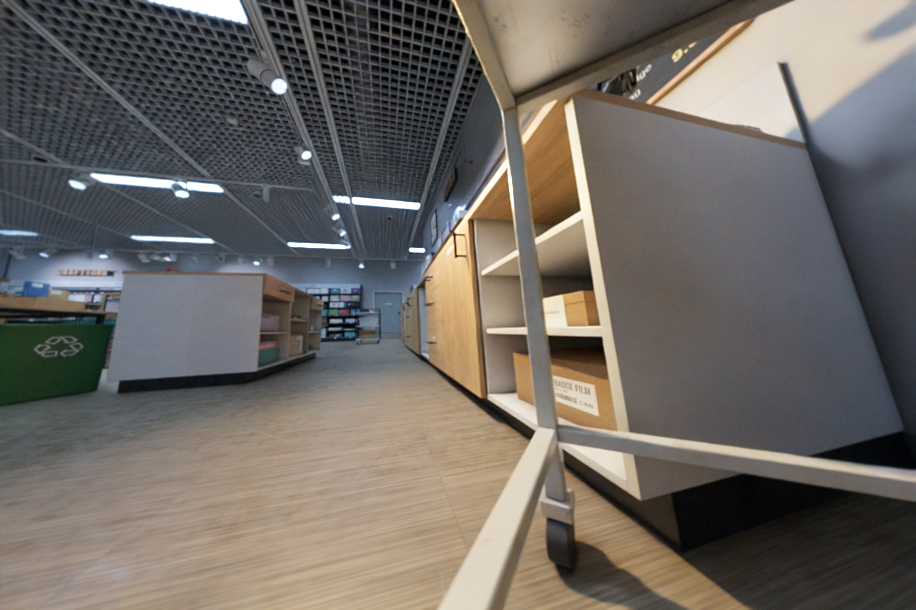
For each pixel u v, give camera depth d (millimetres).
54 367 1317
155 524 392
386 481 483
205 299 1526
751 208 480
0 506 449
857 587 267
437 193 4497
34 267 6364
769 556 305
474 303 823
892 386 491
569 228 451
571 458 498
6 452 671
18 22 1906
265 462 570
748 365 400
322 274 8044
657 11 306
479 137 2550
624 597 265
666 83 851
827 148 559
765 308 436
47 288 2271
